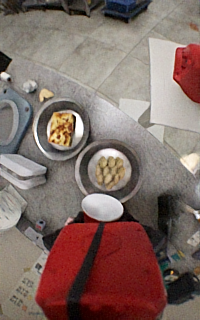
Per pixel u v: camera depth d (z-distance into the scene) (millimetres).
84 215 191
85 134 305
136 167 298
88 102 320
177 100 270
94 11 921
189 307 216
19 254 332
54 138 322
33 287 245
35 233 325
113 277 51
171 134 1076
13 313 121
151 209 333
